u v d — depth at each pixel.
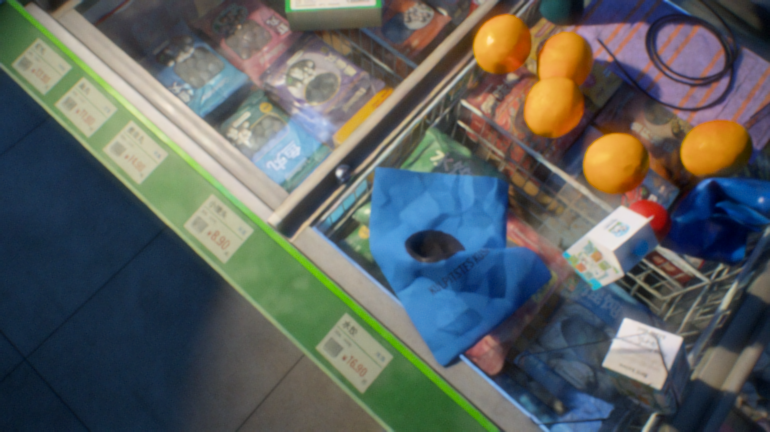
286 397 1.355
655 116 0.943
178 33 0.971
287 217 0.638
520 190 0.956
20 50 0.725
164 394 1.351
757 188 0.596
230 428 1.326
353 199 0.868
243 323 1.418
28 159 1.574
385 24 0.981
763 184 0.611
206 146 0.704
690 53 0.740
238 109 0.963
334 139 0.864
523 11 0.900
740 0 0.787
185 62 0.946
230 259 0.629
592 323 0.800
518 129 0.914
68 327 1.404
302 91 0.929
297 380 1.370
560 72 0.660
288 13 0.736
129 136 0.679
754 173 0.854
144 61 0.946
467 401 0.571
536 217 1.027
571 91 0.628
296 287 0.615
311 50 0.960
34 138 1.599
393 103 0.683
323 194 0.654
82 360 1.376
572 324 0.811
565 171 0.917
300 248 0.628
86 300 1.430
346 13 0.746
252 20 1.023
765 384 0.755
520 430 0.563
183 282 1.454
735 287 0.738
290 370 1.378
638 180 0.604
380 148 0.677
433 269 0.583
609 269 0.558
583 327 0.797
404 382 0.580
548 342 0.796
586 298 0.818
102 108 0.692
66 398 1.342
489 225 0.633
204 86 0.930
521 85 0.928
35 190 1.539
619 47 0.741
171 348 1.391
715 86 0.722
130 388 1.354
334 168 0.660
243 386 1.362
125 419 1.328
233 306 1.433
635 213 0.555
